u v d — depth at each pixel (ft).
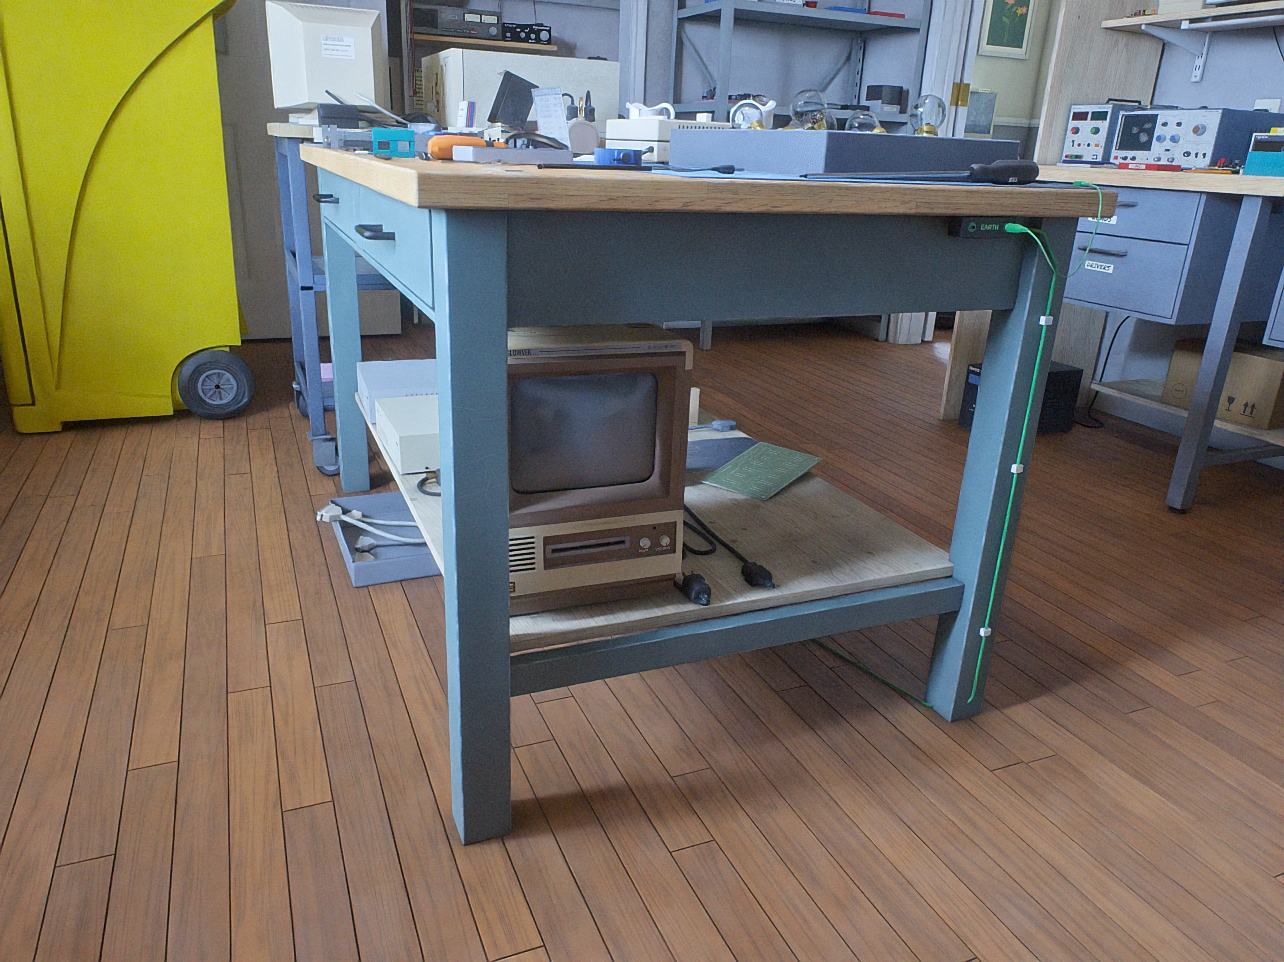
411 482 5.050
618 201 2.860
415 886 3.364
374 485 7.162
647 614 3.746
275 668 4.681
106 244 7.796
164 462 7.450
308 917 3.211
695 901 3.352
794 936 3.221
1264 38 8.313
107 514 6.421
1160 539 6.792
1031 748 4.310
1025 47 19.066
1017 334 3.839
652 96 12.559
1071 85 8.855
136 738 4.103
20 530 6.113
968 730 4.425
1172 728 4.511
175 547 5.966
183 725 4.206
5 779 3.814
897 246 3.504
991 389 4.004
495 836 3.609
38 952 3.030
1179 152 7.636
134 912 3.200
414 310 13.260
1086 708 4.645
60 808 3.667
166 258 8.028
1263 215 6.511
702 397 10.087
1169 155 7.720
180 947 3.072
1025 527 6.903
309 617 5.184
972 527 4.196
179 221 7.980
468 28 12.812
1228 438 8.942
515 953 3.106
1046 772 4.145
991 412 4.018
